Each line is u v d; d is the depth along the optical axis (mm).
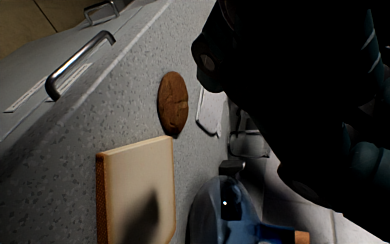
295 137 68
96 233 183
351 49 74
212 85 155
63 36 608
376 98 86
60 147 152
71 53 440
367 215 71
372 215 70
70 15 1039
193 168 378
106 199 177
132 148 207
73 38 540
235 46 58
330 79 83
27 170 132
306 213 615
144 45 240
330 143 69
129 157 203
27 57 577
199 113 384
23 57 597
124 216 195
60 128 152
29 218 134
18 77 455
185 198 349
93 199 179
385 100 82
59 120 154
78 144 165
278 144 75
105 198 176
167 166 265
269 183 713
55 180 149
